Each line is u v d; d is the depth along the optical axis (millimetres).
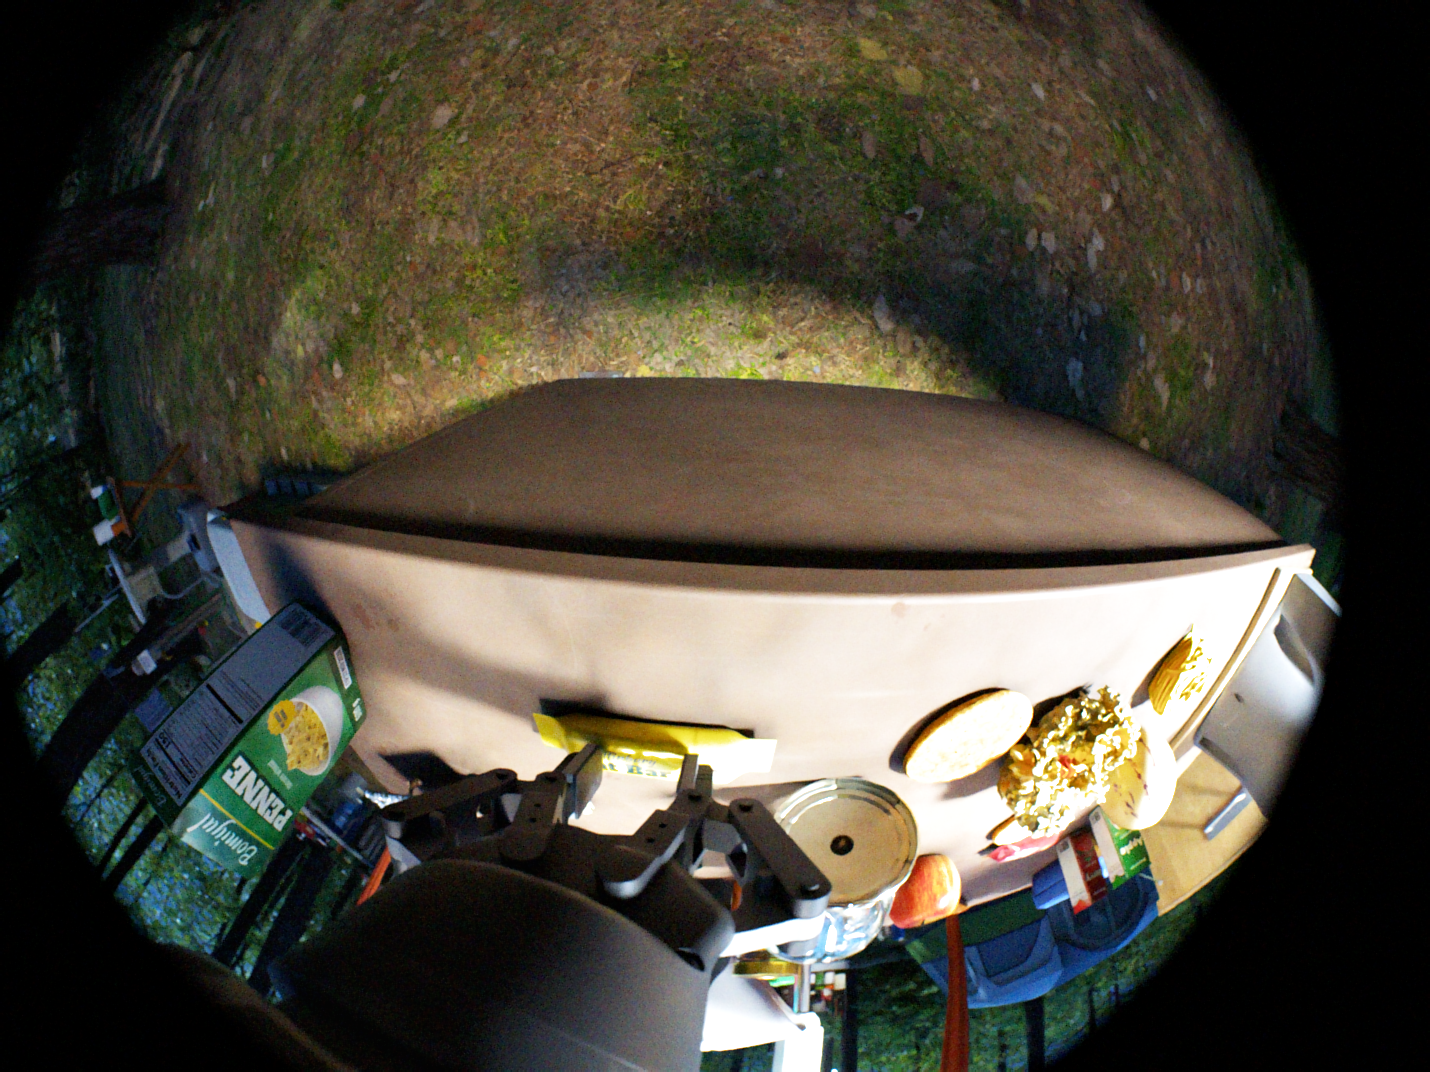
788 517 251
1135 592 125
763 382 758
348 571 196
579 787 142
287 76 628
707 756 173
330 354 1085
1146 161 389
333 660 213
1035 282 703
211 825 82
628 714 197
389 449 1183
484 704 218
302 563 206
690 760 159
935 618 149
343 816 2553
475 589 179
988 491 280
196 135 679
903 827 158
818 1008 1116
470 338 1006
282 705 161
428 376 1064
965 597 144
